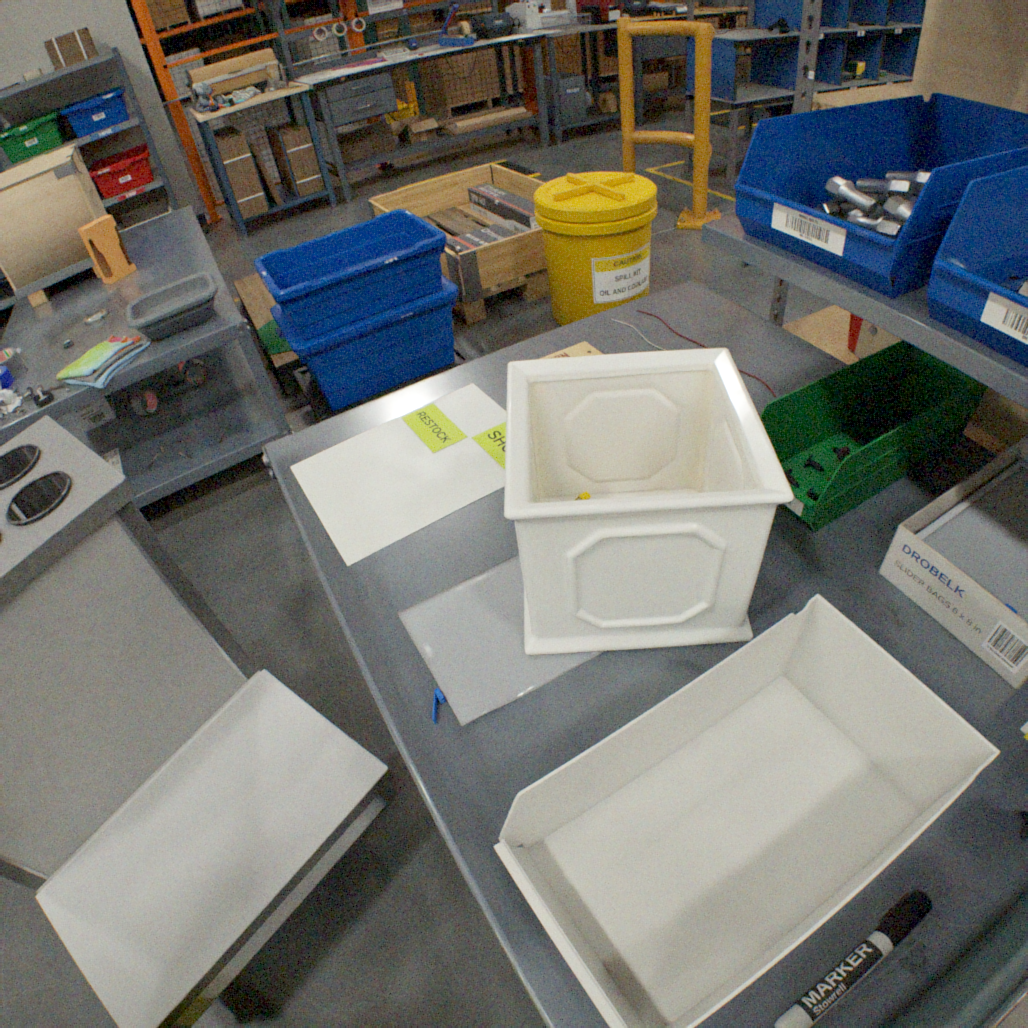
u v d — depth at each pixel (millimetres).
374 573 679
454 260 2660
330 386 2200
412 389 916
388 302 2111
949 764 406
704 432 627
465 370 934
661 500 446
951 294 390
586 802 466
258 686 1307
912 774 439
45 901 1002
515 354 949
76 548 897
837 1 3359
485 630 612
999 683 503
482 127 4697
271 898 999
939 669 522
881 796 452
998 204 386
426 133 4616
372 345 2173
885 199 568
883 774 464
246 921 973
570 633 570
